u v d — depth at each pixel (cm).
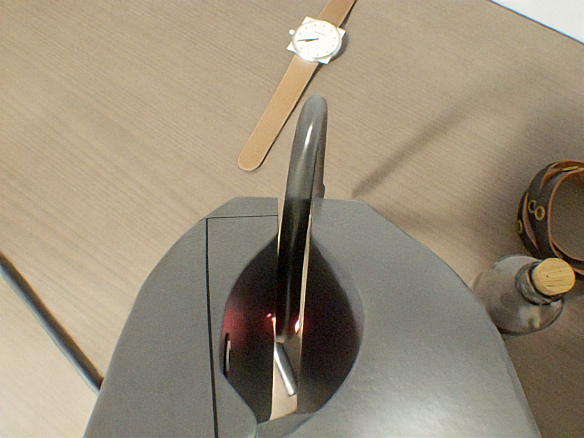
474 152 34.8
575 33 38.6
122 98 37.7
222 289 9.3
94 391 29.9
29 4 41.3
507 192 33.7
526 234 31.4
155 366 7.7
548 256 30.0
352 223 12.3
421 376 7.8
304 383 14.3
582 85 36.3
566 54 37.3
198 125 36.6
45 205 34.9
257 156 35.2
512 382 7.7
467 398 7.5
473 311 9.1
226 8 40.3
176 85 37.9
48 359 31.2
